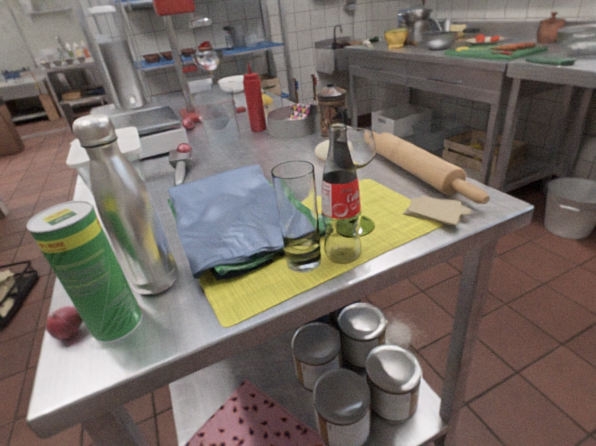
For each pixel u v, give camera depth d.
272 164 0.928
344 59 3.189
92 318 0.444
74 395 0.406
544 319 1.504
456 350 0.853
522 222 0.640
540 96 2.278
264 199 0.709
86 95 4.514
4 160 4.257
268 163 0.937
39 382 0.427
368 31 3.563
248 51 2.750
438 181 0.684
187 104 1.386
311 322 1.215
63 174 3.629
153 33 2.807
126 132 0.887
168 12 1.217
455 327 0.830
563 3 2.010
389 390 0.943
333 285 0.516
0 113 4.185
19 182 3.570
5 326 1.794
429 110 2.974
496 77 1.787
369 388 1.011
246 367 1.226
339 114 1.001
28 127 5.623
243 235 0.581
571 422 1.153
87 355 0.454
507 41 2.226
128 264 0.499
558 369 1.310
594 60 1.541
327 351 1.071
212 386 1.177
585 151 2.138
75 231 0.390
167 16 1.232
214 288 0.535
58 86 4.496
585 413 1.172
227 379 1.194
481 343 1.437
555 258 1.813
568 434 1.124
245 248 0.561
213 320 0.482
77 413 0.408
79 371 0.434
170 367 0.437
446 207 0.638
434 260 0.576
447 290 1.704
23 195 3.268
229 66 3.150
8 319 1.821
